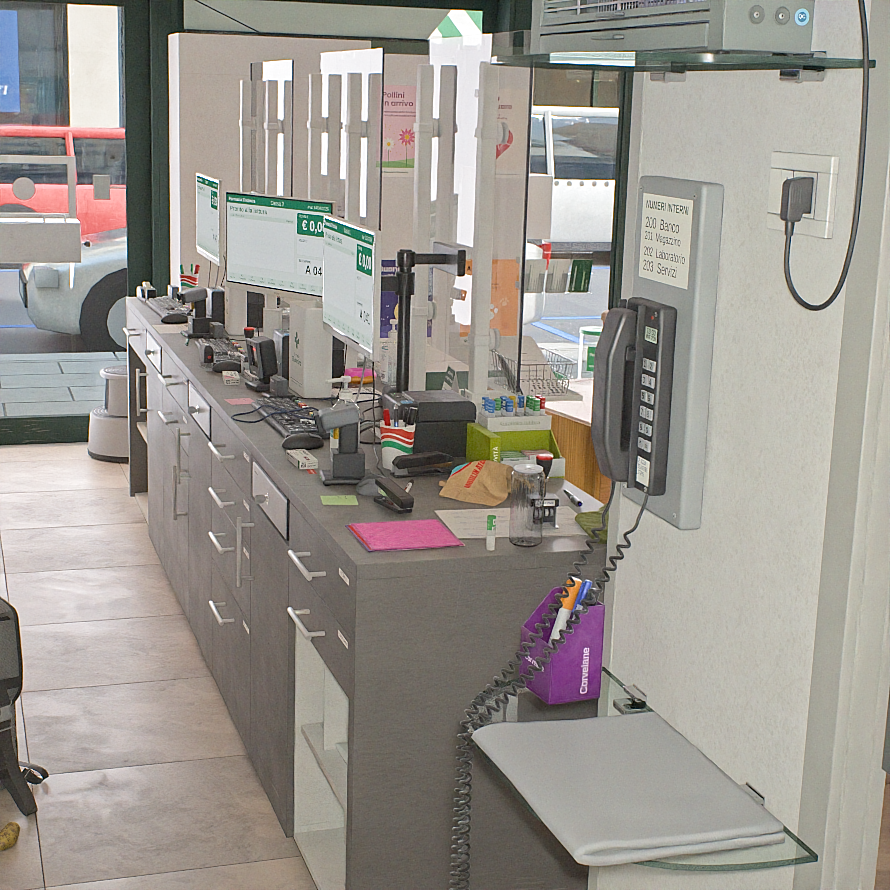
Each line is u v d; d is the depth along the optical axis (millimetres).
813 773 1566
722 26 1384
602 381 1800
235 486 4067
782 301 1593
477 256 3773
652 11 1518
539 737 1770
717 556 1751
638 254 1847
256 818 3839
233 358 4864
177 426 5091
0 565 5802
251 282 5064
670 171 1827
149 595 5510
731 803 1623
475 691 2978
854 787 1546
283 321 5862
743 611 1698
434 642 2928
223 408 4213
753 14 1387
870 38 1420
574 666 1925
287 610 3258
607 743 1767
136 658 4895
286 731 3540
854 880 1572
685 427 1747
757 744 1679
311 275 4847
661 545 1890
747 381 1669
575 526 3135
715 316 1726
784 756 1625
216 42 7219
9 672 3864
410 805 2990
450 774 3002
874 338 1437
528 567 2954
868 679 1522
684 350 1740
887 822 3922
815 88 1517
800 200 1504
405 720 2946
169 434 5290
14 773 3856
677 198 1742
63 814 3829
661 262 1787
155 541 5791
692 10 1439
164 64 7497
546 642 2000
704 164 1745
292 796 3573
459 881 1899
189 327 5430
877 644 1516
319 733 3481
